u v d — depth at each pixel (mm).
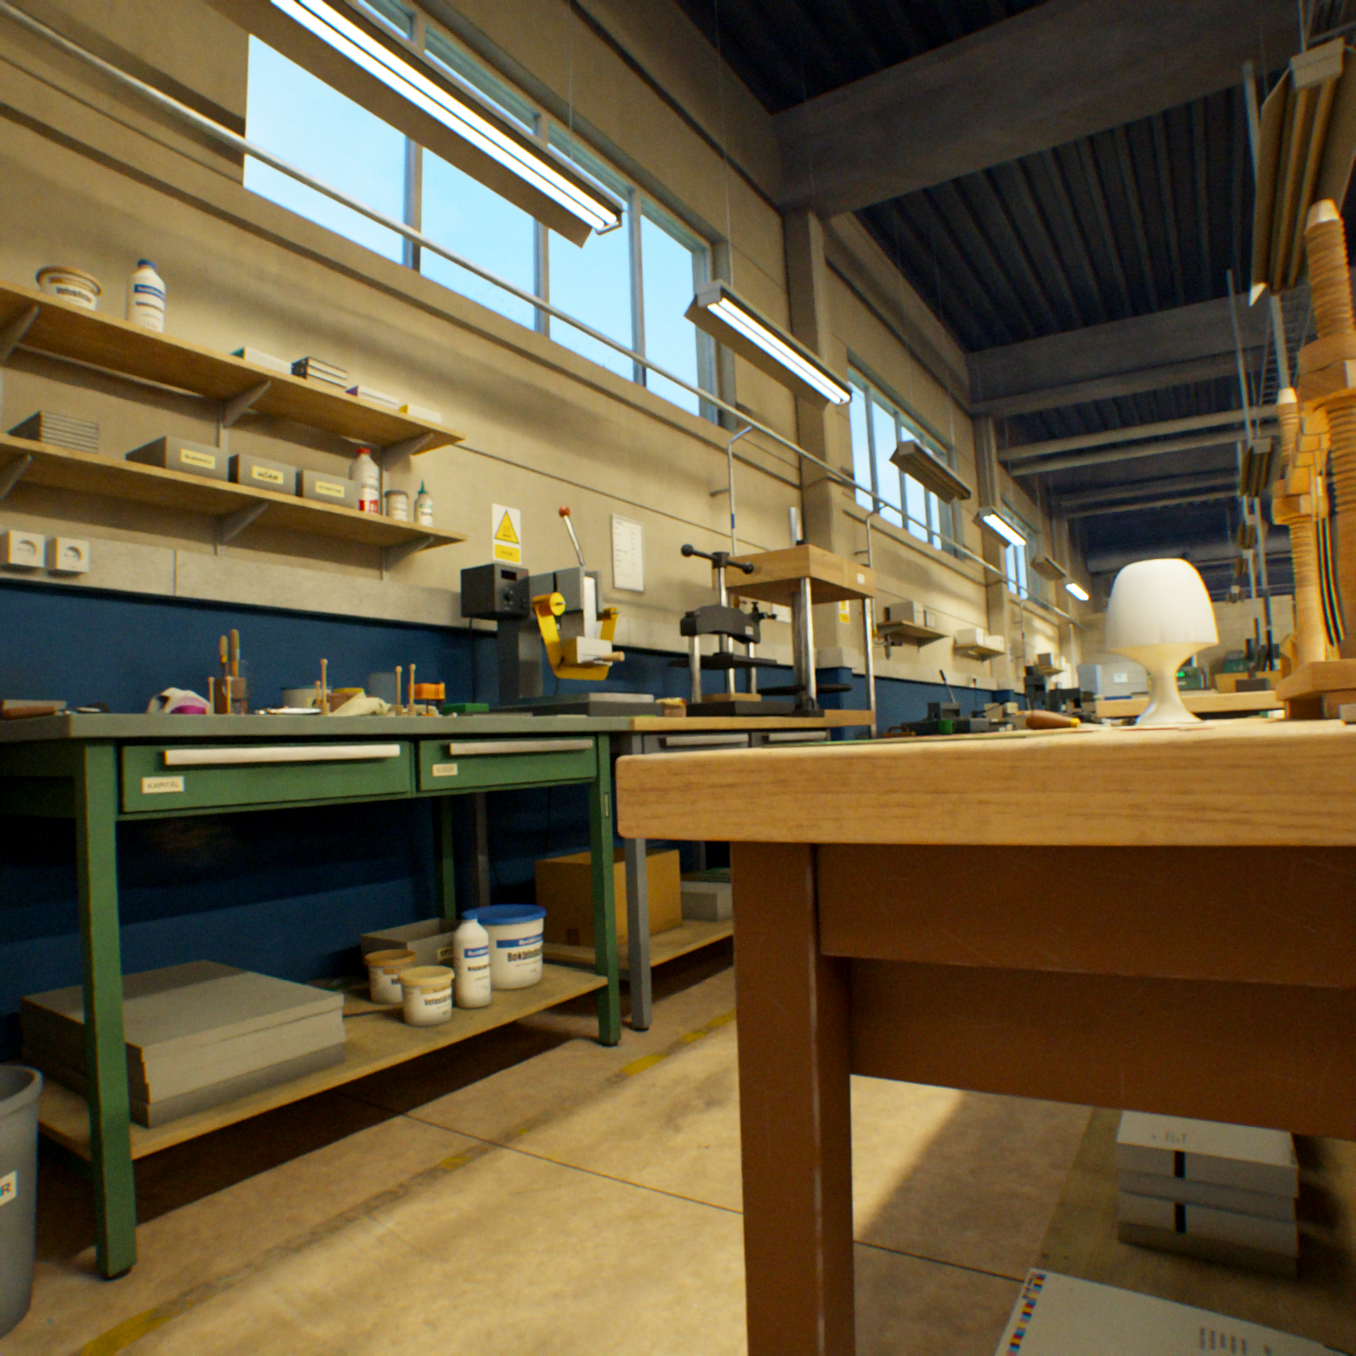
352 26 2145
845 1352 440
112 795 1358
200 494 2139
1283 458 1013
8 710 1492
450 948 2476
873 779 372
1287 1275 961
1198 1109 372
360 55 2233
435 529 2704
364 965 2447
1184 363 8512
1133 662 15293
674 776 425
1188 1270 987
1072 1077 402
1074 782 329
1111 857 361
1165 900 349
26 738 1369
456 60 3443
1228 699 1965
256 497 2201
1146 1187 1046
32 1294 1252
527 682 3061
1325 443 798
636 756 440
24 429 1831
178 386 2249
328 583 2593
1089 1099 398
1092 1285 842
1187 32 4460
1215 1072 369
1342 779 280
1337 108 2572
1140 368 8840
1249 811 296
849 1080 458
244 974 1924
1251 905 331
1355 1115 340
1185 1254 1018
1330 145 2735
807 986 429
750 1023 445
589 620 2944
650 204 4572
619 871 2795
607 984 2416
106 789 1350
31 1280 1234
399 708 1942
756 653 4843
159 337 1978
